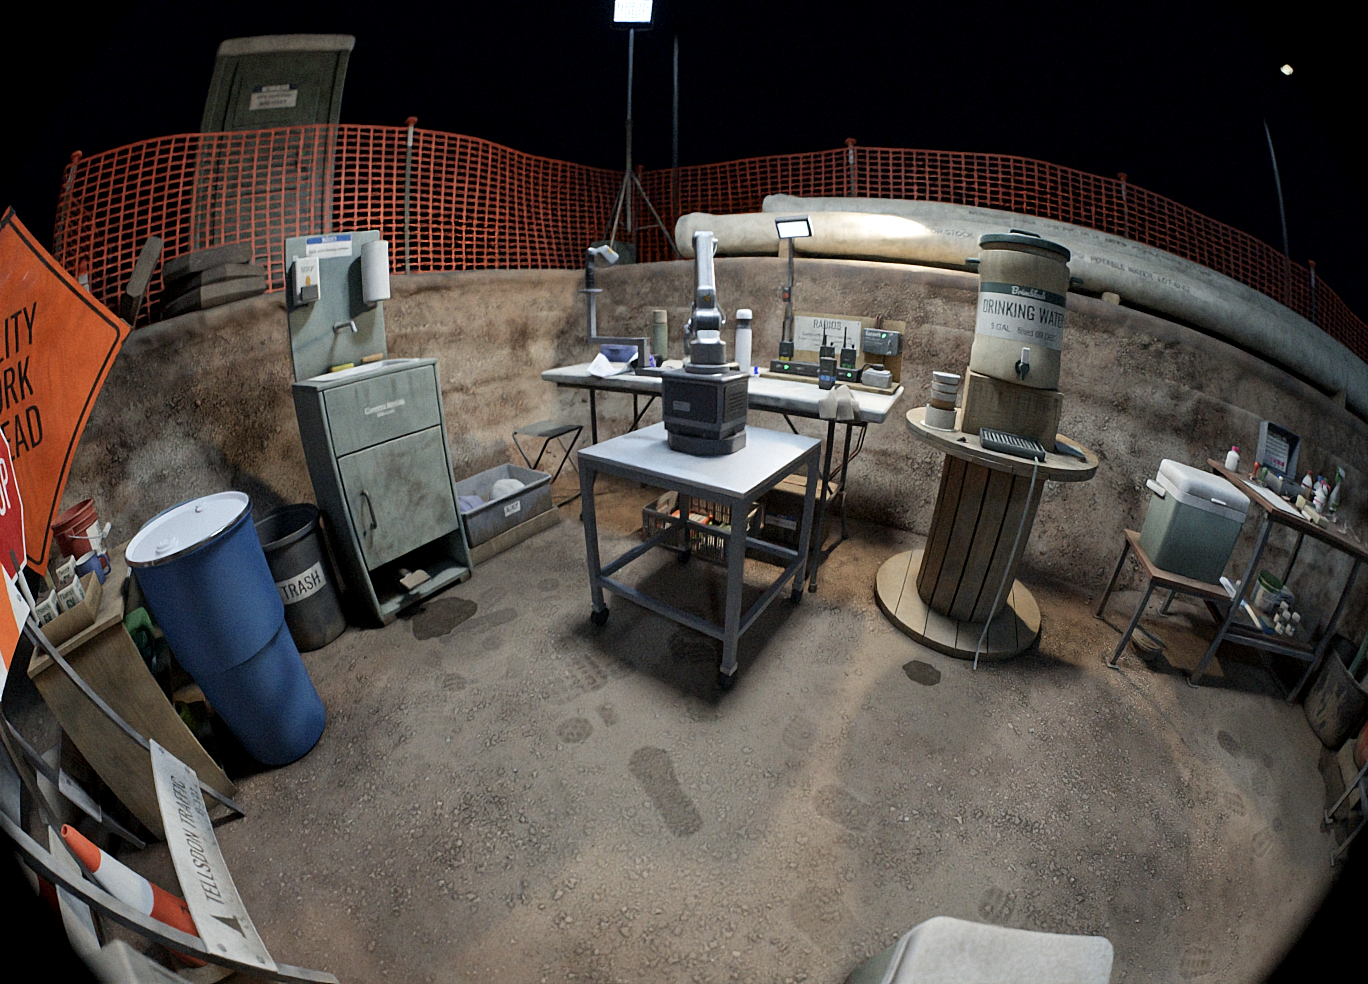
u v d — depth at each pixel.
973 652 1.304
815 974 0.531
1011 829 0.740
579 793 0.952
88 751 0.280
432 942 0.538
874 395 1.574
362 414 1.247
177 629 0.580
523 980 0.507
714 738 1.121
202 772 0.600
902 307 2.193
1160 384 1.487
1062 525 1.786
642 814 0.908
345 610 1.448
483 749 1.044
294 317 1.223
